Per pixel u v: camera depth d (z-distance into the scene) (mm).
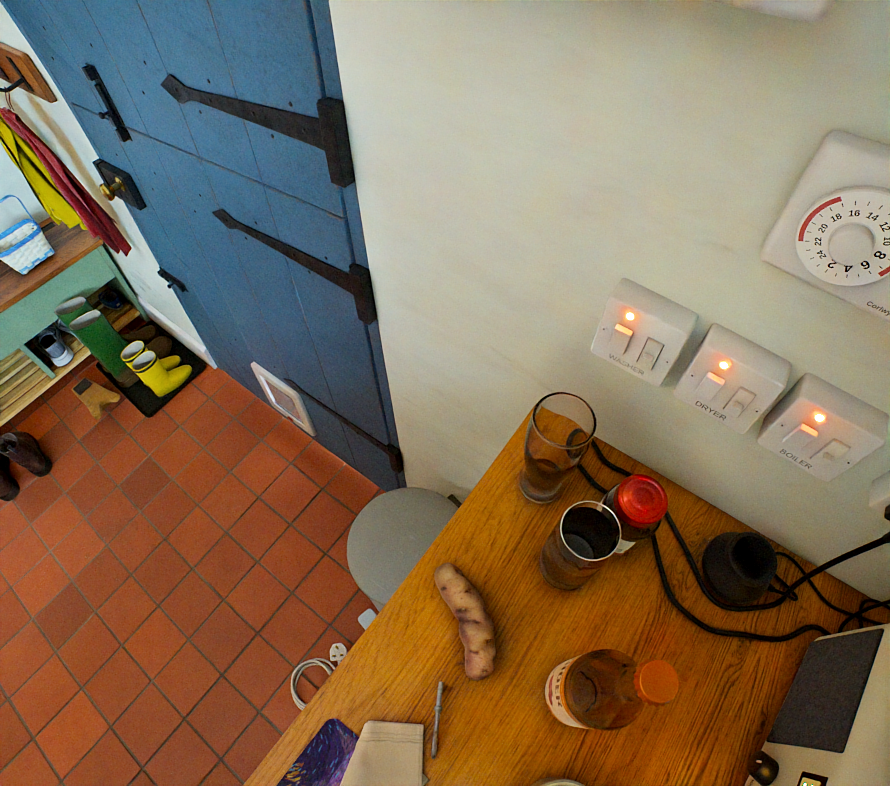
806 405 394
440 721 485
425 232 605
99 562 1450
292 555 1487
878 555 493
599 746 467
